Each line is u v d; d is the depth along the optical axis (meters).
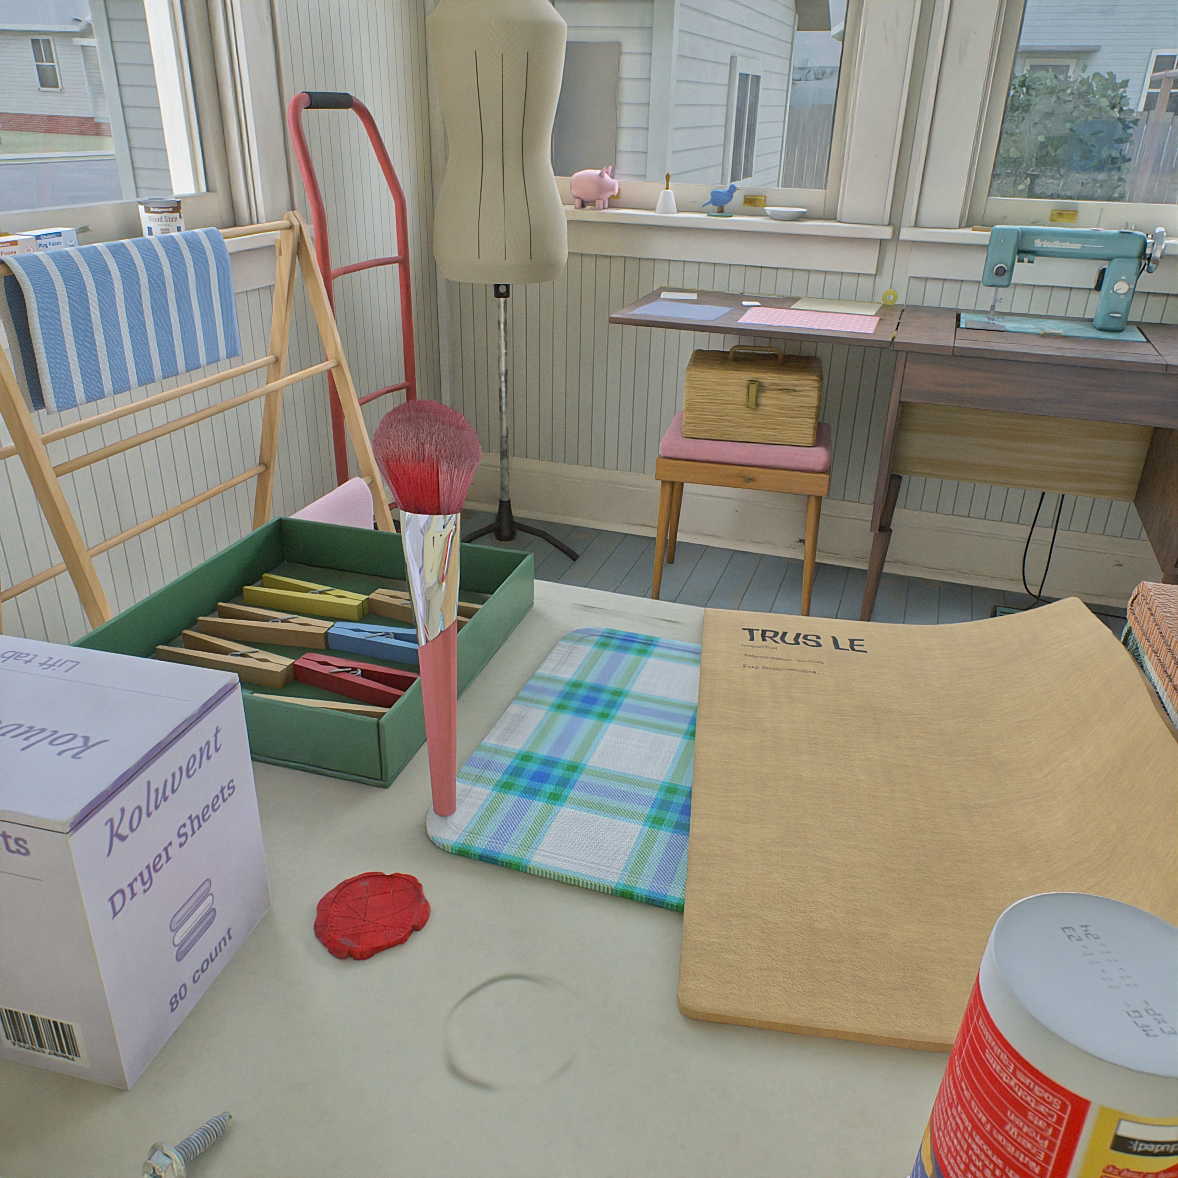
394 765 0.444
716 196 2.610
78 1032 0.302
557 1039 0.328
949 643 0.562
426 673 0.389
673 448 2.467
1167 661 0.361
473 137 2.403
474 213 2.448
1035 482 2.633
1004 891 0.383
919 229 2.475
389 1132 0.297
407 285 2.273
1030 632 0.548
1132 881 0.345
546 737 0.475
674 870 0.395
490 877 0.394
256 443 2.278
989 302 2.547
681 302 2.513
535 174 2.458
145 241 1.434
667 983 0.349
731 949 0.355
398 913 0.373
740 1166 0.291
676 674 0.531
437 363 3.054
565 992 0.345
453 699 0.397
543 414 3.060
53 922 0.283
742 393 2.404
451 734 0.403
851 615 2.631
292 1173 0.286
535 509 3.179
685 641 0.571
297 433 2.422
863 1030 0.329
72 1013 0.299
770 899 0.376
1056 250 2.249
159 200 1.850
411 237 2.789
